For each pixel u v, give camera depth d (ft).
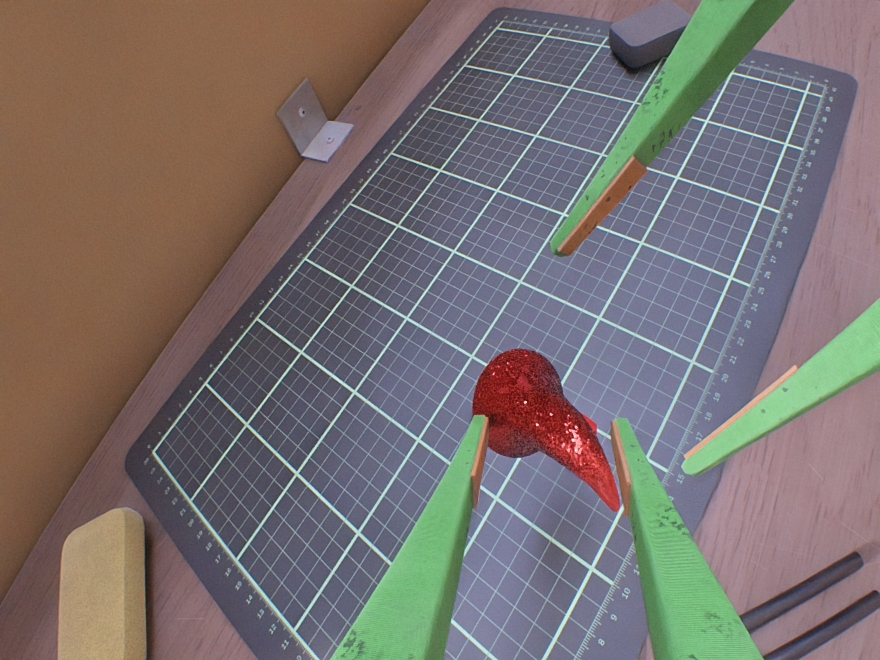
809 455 0.665
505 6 1.453
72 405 1.022
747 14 0.376
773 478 0.667
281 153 1.319
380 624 0.285
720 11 0.388
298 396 0.962
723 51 0.396
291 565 0.801
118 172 0.981
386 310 1.002
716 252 0.852
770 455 0.683
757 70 1.034
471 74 1.310
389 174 1.205
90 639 0.759
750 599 0.608
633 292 0.862
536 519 0.729
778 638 0.576
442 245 1.044
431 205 1.111
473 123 1.208
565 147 1.079
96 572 0.817
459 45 1.414
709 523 0.667
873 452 0.638
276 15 1.183
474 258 1.002
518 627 0.667
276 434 0.934
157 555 0.891
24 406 0.934
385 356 0.948
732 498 0.672
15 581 0.957
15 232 0.844
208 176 1.160
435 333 0.941
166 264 1.131
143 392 1.106
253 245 1.240
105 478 1.018
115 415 1.116
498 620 0.679
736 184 0.907
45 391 0.965
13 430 0.924
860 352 0.304
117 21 0.890
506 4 1.457
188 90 1.057
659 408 0.754
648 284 0.861
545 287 0.920
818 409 0.690
